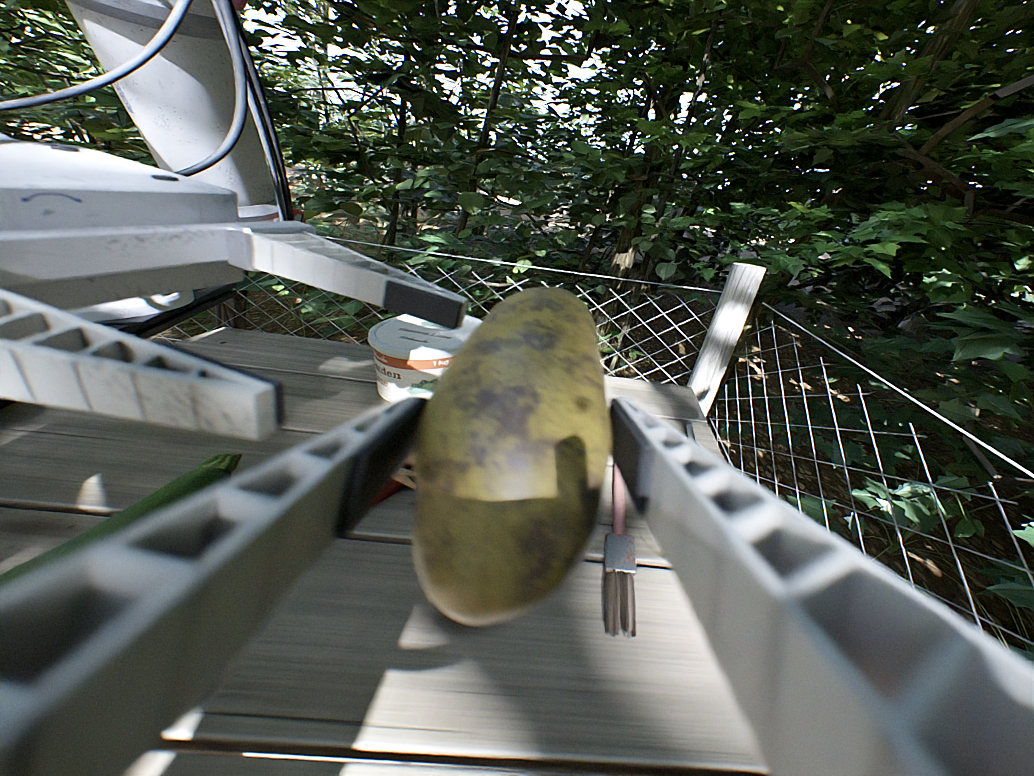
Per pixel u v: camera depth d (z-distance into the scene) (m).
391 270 0.133
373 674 0.181
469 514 0.057
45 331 0.068
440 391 0.078
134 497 0.250
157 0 0.262
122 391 0.061
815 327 1.053
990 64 0.878
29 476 0.253
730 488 0.053
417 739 0.162
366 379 0.436
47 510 0.239
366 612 0.206
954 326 0.472
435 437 0.067
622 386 0.520
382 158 1.377
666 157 1.527
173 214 0.118
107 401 0.063
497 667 0.191
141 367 0.060
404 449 0.071
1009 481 0.715
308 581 0.217
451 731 0.166
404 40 1.226
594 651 0.204
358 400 0.395
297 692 0.171
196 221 0.125
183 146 0.352
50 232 0.095
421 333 0.408
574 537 0.059
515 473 0.061
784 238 2.059
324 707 0.167
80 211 0.100
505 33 1.237
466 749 0.162
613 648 0.207
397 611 0.209
